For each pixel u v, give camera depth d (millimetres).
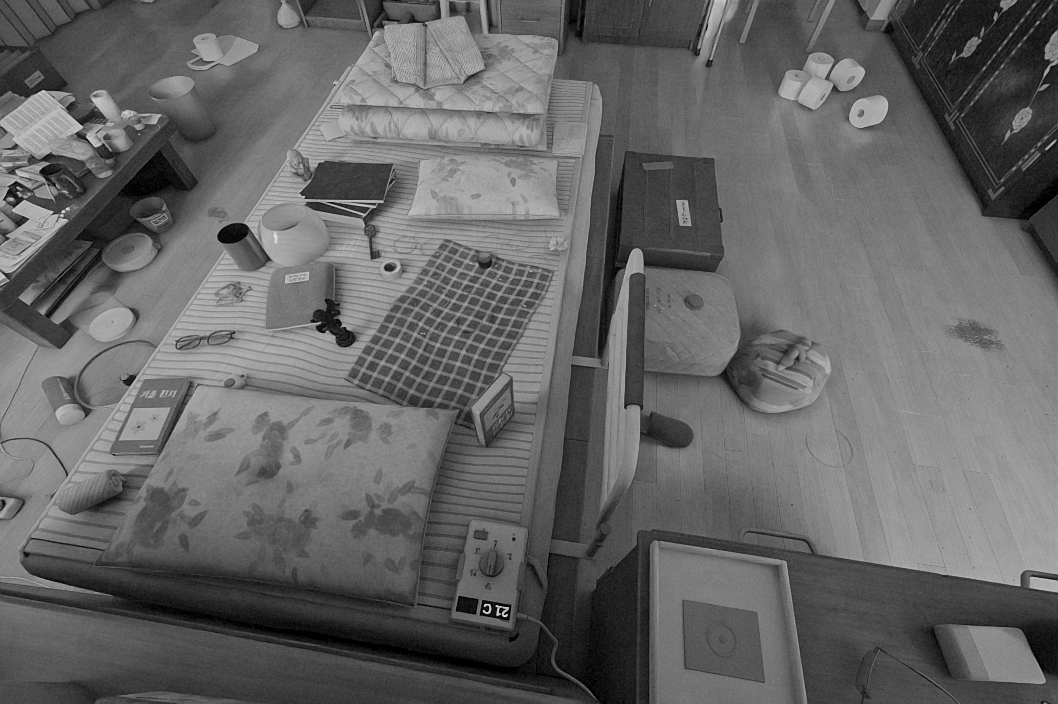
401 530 823
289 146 2486
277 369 1109
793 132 2522
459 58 1498
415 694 418
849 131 2522
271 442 889
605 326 1726
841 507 1457
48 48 3066
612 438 951
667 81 2811
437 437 932
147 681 425
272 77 2864
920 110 2622
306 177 1475
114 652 437
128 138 1936
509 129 1440
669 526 1429
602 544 974
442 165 1373
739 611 641
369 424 917
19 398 1683
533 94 1441
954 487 1489
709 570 673
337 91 1767
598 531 936
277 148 2477
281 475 857
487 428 936
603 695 930
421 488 874
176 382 1069
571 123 1638
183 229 2148
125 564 821
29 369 1748
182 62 2966
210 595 867
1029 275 1963
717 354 1584
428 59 1503
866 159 2391
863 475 1511
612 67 2904
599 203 1824
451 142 1544
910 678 617
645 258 1792
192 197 2268
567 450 1280
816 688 612
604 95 2734
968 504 1460
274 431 902
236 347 1145
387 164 1434
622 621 826
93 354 1782
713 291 1661
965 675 595
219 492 842
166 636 443
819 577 682
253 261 1255
